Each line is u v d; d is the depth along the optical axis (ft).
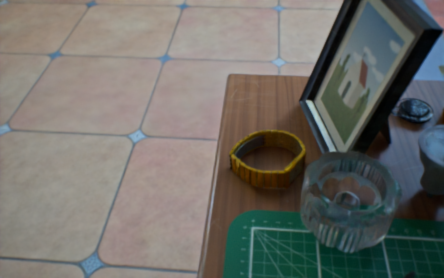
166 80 5.017
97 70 5.205
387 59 1.028
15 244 3.405
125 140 4.272
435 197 1.148
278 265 1.000
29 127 4.452
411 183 1.186
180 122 4.455
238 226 1.083
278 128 1.367
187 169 3.961
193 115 4.534
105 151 4.163
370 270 0.985
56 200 3.726
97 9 6.410
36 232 3.485
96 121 4.498
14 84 5.027
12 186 3.857
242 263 1.006
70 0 6.658
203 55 5.401
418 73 5.006
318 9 6.260
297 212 1.111
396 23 1.003
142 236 3.433
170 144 4.214
